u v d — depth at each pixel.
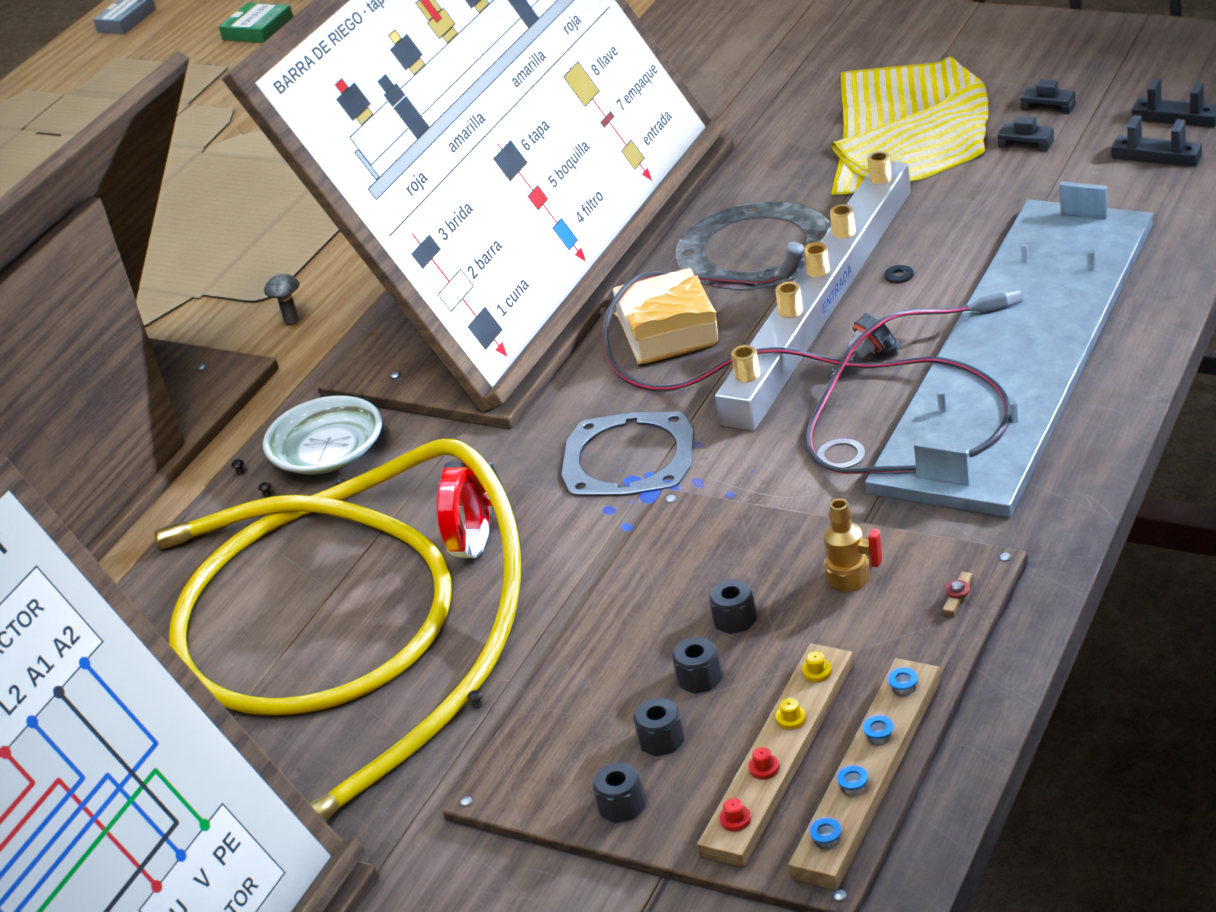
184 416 1.753
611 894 1.284
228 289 1.924
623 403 1.691
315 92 1.638
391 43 1.712
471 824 1.344
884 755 1.309
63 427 1.584
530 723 1.402
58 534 1.233
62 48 2.428
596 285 1.786
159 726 1.245
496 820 1.336
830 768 1.327
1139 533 2.396
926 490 1.526
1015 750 1.326
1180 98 1.939
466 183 1.729
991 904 2.218
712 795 1.325
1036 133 1.900
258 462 1.705
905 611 1.432
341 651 1.504
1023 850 2.269
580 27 1.885
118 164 1.621
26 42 4.428
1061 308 1.681
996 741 1.335
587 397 1.705
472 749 1.404
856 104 2.001
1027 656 1.392
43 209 1.535
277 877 1.274
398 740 1.422
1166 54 2.010
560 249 1.787
